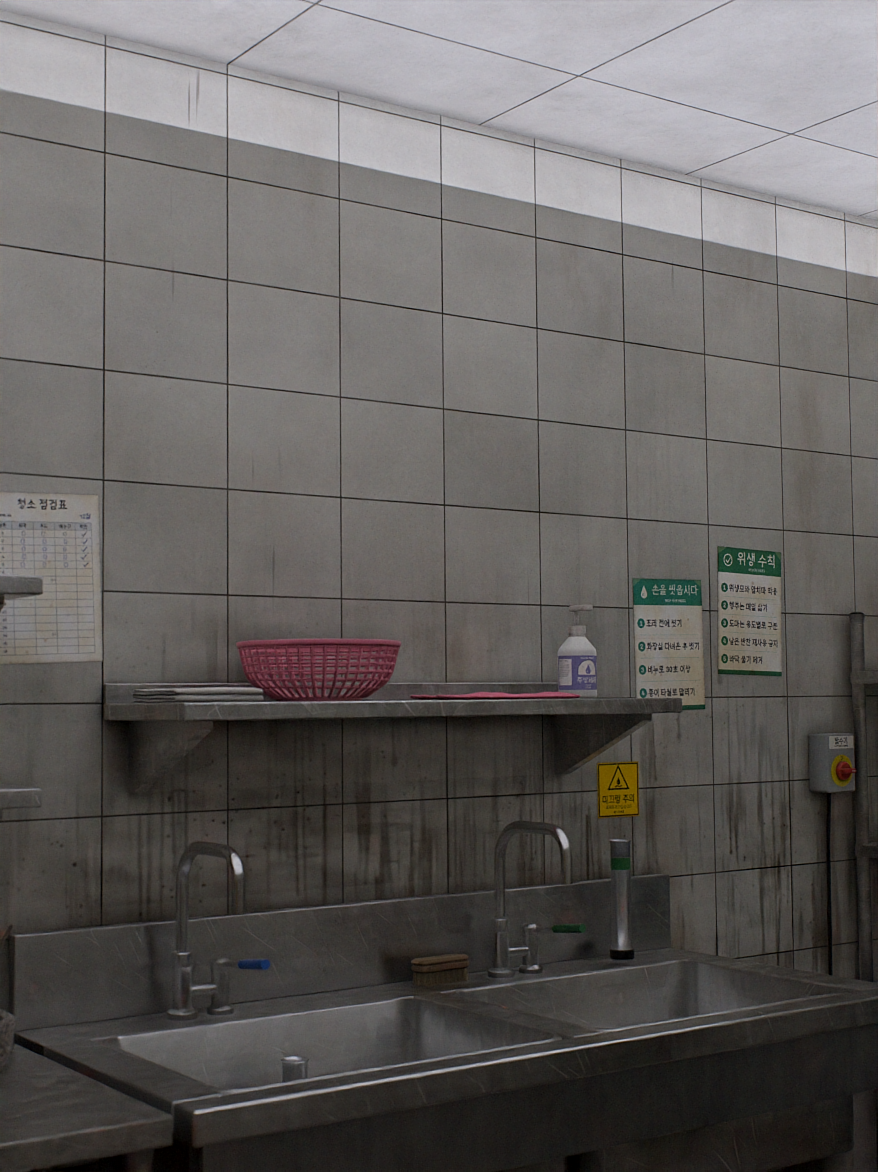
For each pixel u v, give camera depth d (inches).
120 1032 107.90
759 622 152.63
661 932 141.67
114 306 117.08
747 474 152.98
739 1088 110.45
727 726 149.49
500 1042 110.79
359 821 126.22
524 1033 108.69
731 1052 110.23
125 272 117.74
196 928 116.41
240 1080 111.35
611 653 142.00
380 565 128.79
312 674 112.21
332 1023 115.75
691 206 150.92
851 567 160.51
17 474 112.16
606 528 142.55
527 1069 99.73
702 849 146.76
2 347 112.10
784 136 140.70
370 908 124.85
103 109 117.53
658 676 144.93
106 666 115.04
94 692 114.41
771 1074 112.25
